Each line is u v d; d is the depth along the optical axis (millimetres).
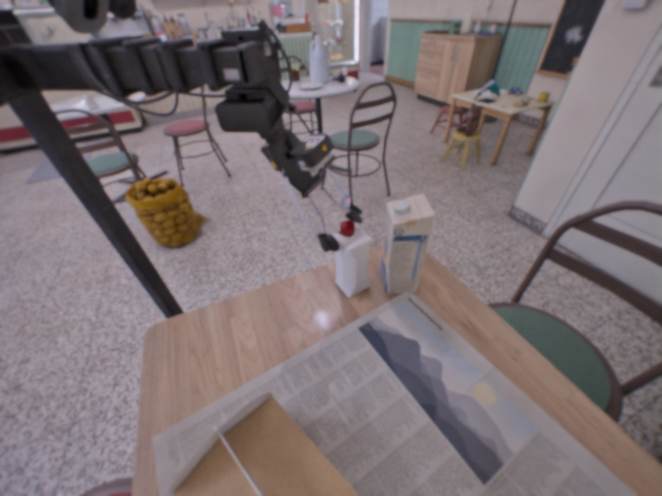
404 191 2392
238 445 327
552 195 1748
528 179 1855
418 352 524
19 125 3333
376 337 551
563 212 1722
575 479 379
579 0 2686
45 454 1066
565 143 1600
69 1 385
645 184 1355
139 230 2138
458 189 2377
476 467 393
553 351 791
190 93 424
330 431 434
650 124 1280
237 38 332
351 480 389
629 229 1456
